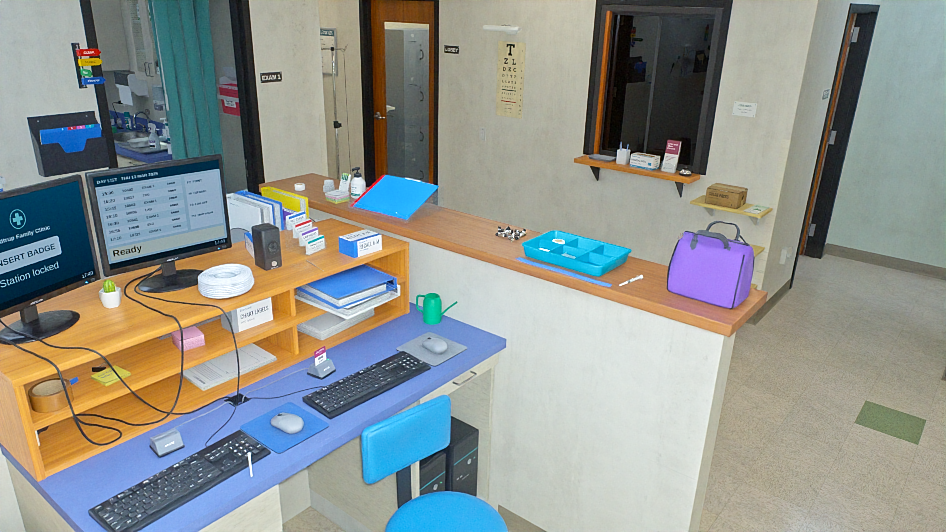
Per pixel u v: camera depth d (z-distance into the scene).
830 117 5.797
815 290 5.514
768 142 4.499
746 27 4.392
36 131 3.527
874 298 5.391
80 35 3.577
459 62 5.920
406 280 2.769
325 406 2.138
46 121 3.551
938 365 4.399
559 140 5.501
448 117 6.168
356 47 6.660
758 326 4.868
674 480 2.332
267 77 4.499
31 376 1.728
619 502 2.511
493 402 2.786
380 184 3.008
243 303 2.176
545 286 2.453
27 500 1.946
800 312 5.109
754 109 4.496
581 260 2.363
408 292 2.798
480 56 5.763
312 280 2.377
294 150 4.817
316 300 2.478
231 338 2.227
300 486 2.967
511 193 5.954
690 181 4.714
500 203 6.062
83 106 3.675
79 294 2.180
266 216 2.773
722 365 2.148
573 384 2.496
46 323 1.949
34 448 1.779
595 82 5.150
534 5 5.310
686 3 4.574
